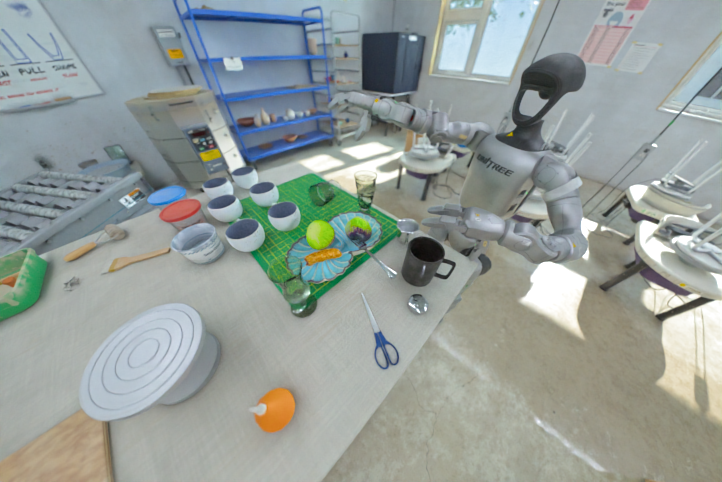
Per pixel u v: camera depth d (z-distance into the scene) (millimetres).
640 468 744
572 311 1313
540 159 468
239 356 372
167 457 265
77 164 1857
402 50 3111
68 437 261
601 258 1673
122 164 1917
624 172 2506
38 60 1386
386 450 838
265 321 423
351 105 601
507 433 871
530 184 522
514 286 1465
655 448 786
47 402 297
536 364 1082
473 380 1033
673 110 2006
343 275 511
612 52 2068
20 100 1416
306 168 971
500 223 386
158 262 534
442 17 3104
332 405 321
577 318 1276
